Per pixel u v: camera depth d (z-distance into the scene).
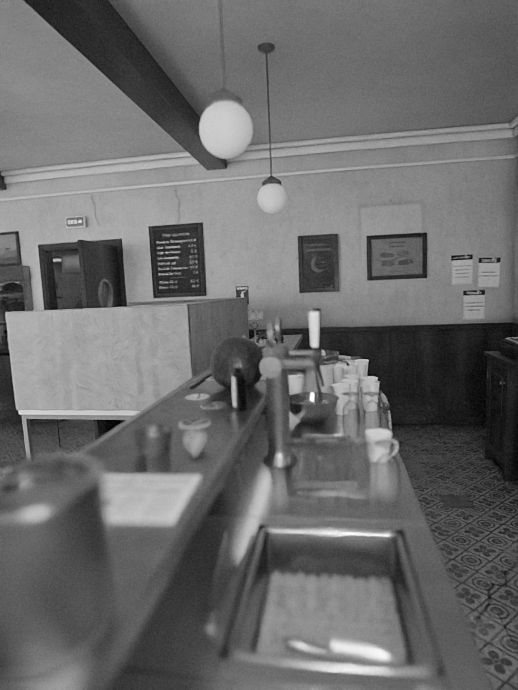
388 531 1.113
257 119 3.975
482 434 4.426
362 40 2.738
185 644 0.778
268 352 1.522
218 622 0.829
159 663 0.739
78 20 2.080
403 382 4.819
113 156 4.841
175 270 5.041
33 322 2.721
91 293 4.522
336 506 1.254
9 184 5.242
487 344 4.635
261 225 4.844
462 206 4.504
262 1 2.320
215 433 1.307
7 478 0.578
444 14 2.489
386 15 2.484
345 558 1.128
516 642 1.851
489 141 4.388
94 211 5.119
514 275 4.495
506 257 4.500
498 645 1.842
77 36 2.211
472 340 4.653
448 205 4.524
